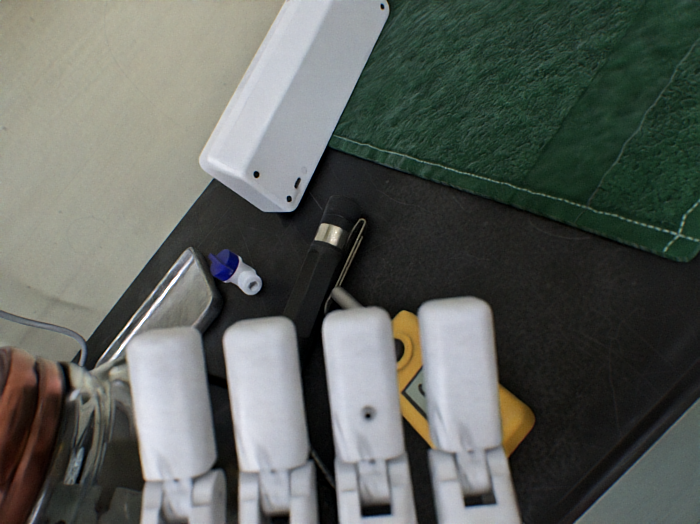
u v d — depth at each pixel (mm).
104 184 454
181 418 94
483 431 94
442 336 93
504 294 212
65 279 481
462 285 229
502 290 214
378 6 386
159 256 495
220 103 463
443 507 93
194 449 95
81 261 479
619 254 187
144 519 95
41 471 139
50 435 145
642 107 205
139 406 95
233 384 95
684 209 174
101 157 441
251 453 95
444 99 298
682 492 271
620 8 238
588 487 165
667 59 207
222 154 323
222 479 104
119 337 437
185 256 426
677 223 174
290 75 338
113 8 390
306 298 272
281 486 97
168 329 101
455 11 335
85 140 429
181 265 429
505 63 276
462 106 283
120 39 403
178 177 480
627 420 162
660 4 223
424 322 95
